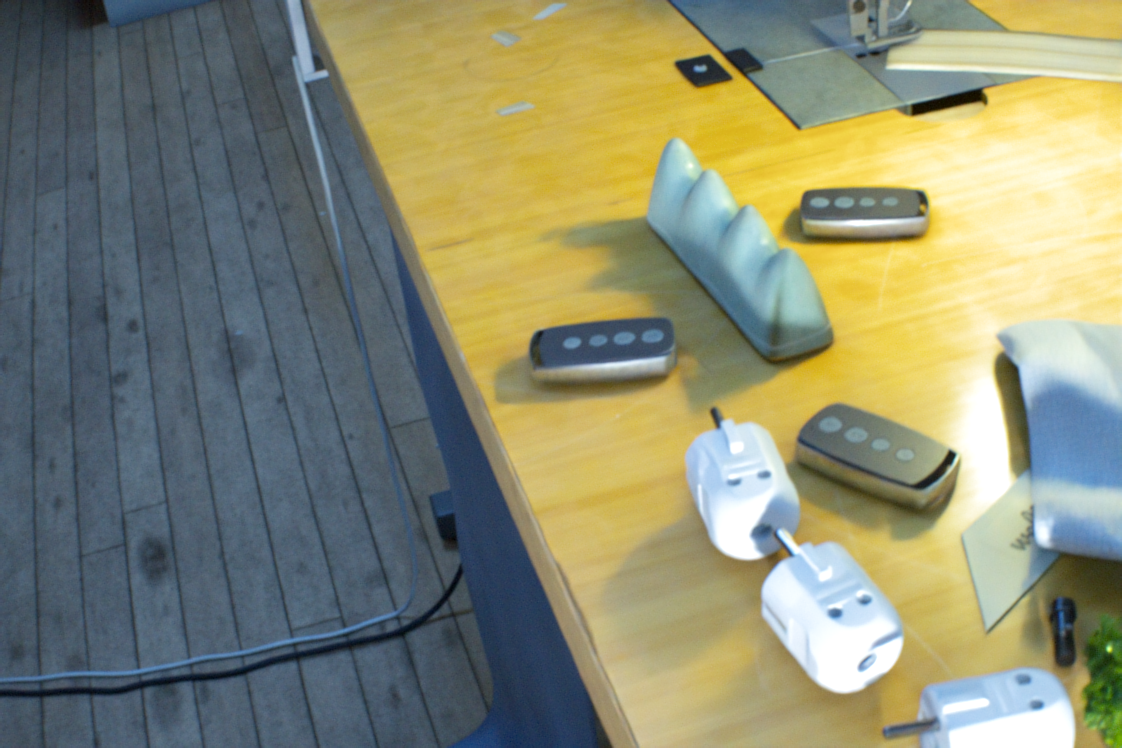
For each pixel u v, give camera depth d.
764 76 0.942
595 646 0.574
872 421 0.641
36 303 2.353
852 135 0.870
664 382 0.701
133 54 3.146
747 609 0.580
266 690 1.628
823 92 0.916
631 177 0.858
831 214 0.778
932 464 0.614
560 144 0.900
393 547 1.794
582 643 0.588
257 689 1.631
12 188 2.704
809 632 0.528
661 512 0.631
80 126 2.882
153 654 1.690
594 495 0.644
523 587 0.992
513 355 0.733
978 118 0.872
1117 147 0.829
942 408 0.662
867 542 0.601
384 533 1.816
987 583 0.572
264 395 2.072
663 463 0.656
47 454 2.023
